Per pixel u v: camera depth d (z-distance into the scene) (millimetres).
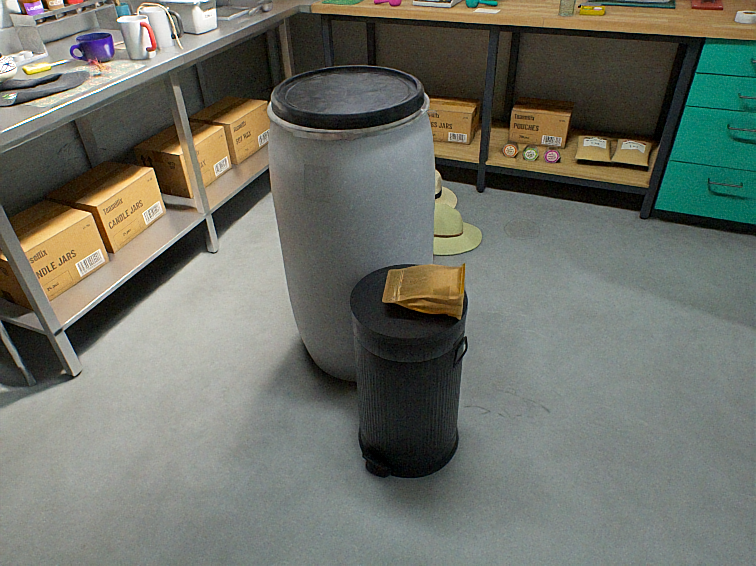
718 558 1443
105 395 1956
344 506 1592
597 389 1905
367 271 1622
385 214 1525
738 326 2130
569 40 2987
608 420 1801
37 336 2214
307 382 1973
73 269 2080
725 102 2309
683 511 1548
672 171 2545
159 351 2123
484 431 1782
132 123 2816
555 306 2257
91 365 2076
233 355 2093
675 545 1473
